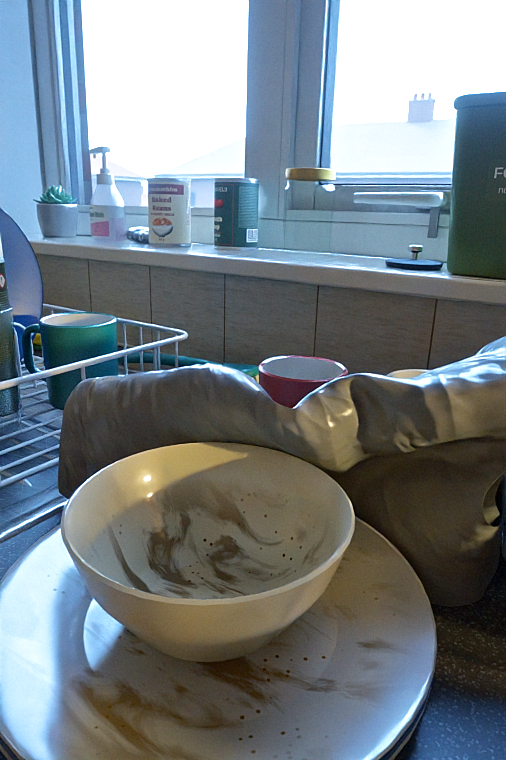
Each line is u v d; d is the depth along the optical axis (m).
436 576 0.316
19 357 0.647
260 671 0.256
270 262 0.679
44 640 0.261
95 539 0.282
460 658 0.284
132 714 0.229
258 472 0.336
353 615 0.289
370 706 0.226
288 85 0.794
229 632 0.215
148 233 0.933
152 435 0.359
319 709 0.231
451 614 0.316
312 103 0.801
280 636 0.277
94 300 0.927
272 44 0.792
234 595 0.298
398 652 0.255
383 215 0.763
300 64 0.796
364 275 0.610
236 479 0.340
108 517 0.299
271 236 0.878
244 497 0.338
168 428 0.348
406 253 0.758
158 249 0.817
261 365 0.480
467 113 0.523
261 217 0.881
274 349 0.733
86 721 0.219
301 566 0.295
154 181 0.843
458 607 0.322
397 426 0.303
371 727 0.214
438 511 0.314
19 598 0.281
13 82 1.068
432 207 0.714
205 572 0.316
